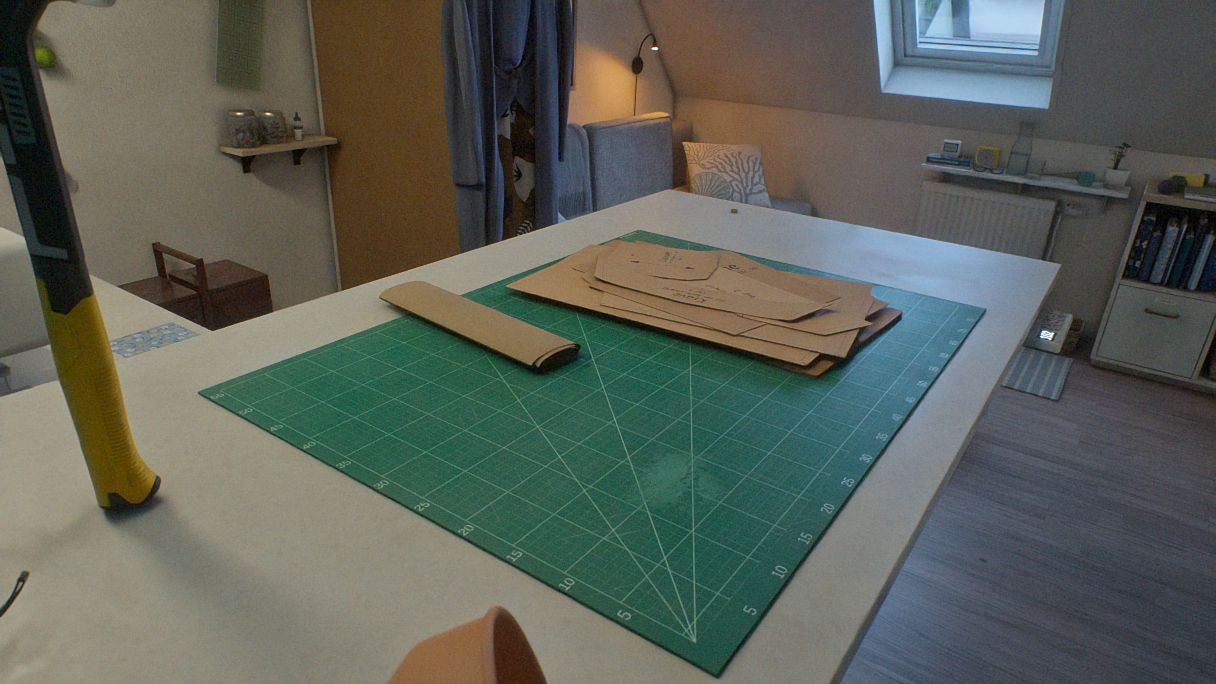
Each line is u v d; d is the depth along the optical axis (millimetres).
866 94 3888
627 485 671
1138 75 3104
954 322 1058
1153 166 3399
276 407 768
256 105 2520
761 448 736
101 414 577
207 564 562
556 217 2603
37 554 564
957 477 2574
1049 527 2342
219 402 773
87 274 547
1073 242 3667
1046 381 3265
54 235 527
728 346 943
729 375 878
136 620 510
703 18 3967
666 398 821
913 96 3750
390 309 1023
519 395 813
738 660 501
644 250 1243
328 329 955
